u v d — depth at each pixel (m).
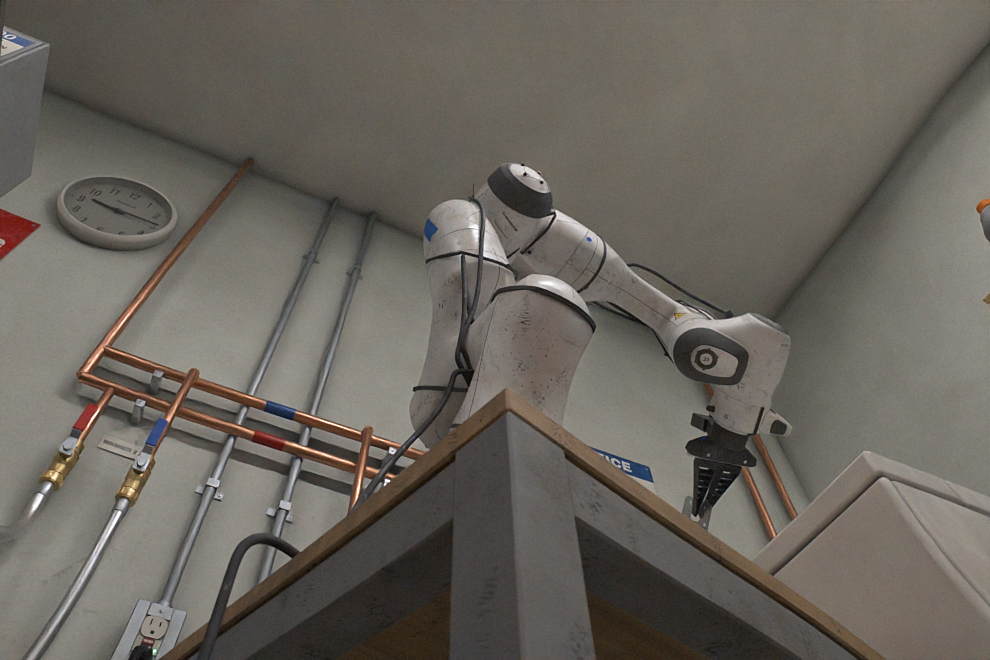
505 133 2.009
